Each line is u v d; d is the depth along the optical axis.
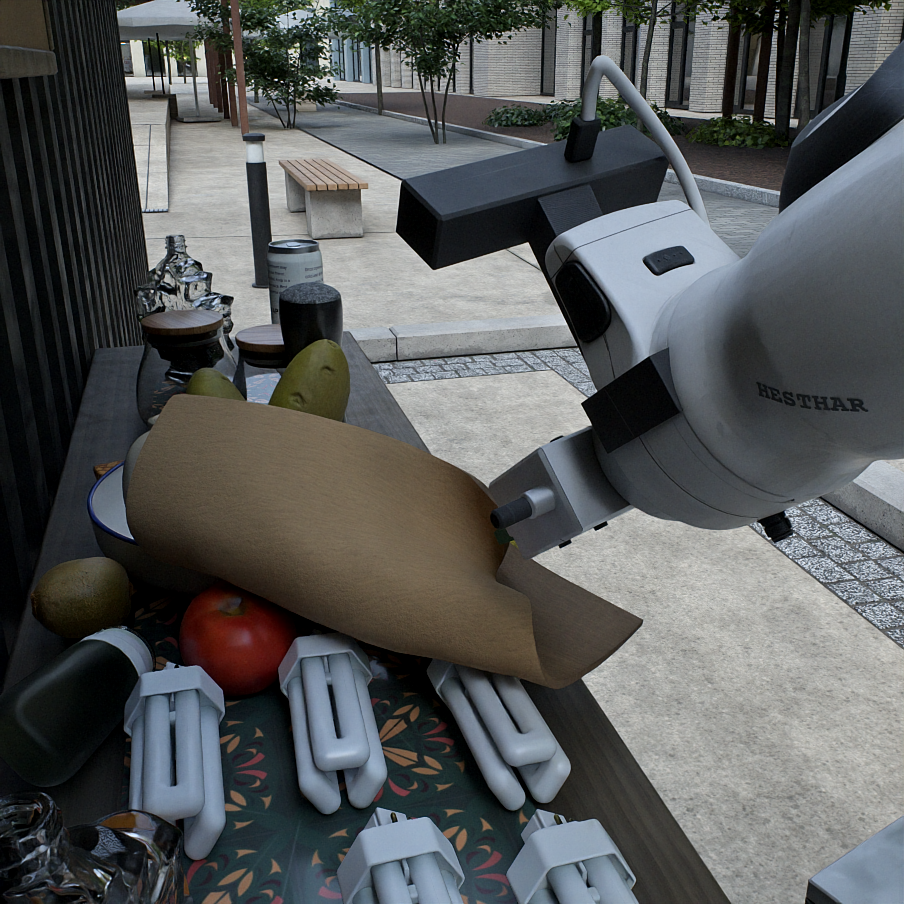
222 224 8.528
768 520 0.367
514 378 4.300
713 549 2.776
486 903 0.407
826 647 2.309
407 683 0.552
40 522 0.752
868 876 0.652
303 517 0.504
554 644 0.511
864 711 2.082
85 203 1.326
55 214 1.015
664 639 2.344
